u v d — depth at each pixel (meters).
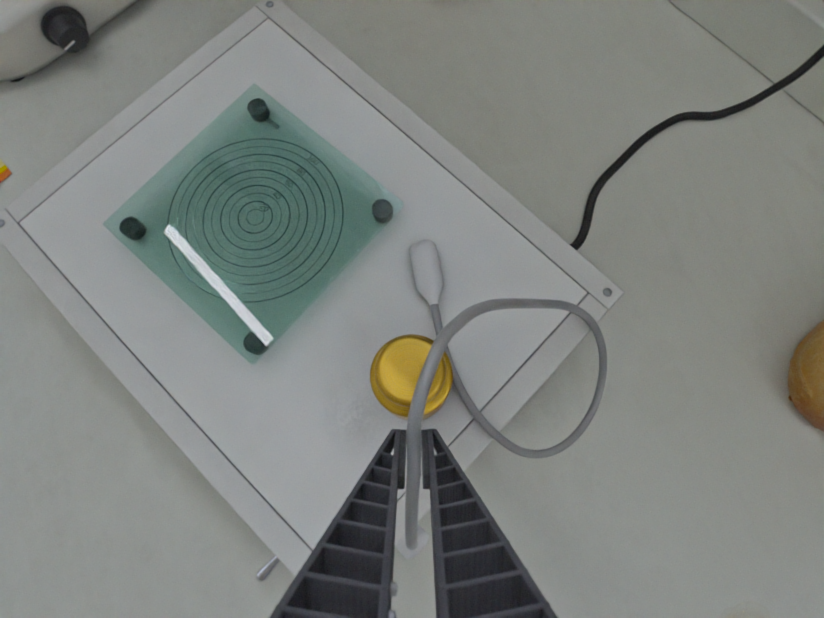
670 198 0.374
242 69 0.338
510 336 0.296
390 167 0.321
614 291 0.303
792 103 0.395
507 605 0.103
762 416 0.337
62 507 0.320
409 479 0.173
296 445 0.281
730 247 0.366
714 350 0.348
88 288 0.301
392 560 0.114
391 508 0.127
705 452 0.332
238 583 0.311
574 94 0.395
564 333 0.297
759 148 0.385
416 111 0.390
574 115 0.390
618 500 0.324
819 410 0.308
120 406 0.336
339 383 0.289
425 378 0.173
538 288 0.303
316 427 0.283
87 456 0.328
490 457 0.330
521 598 0.103
